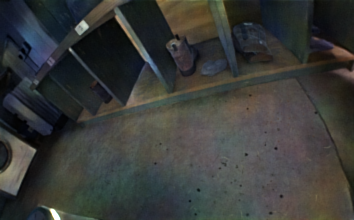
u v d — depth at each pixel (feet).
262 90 1.479
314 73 1.211
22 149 3.596
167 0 1.863
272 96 1.367
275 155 1.021
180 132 1.672
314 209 0.615
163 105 2.134
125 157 1.822
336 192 0.576
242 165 1.121
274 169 0.960
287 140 1.033
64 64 1.977
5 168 2.799
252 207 0.873
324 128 0.882
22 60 3.052
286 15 1.071
